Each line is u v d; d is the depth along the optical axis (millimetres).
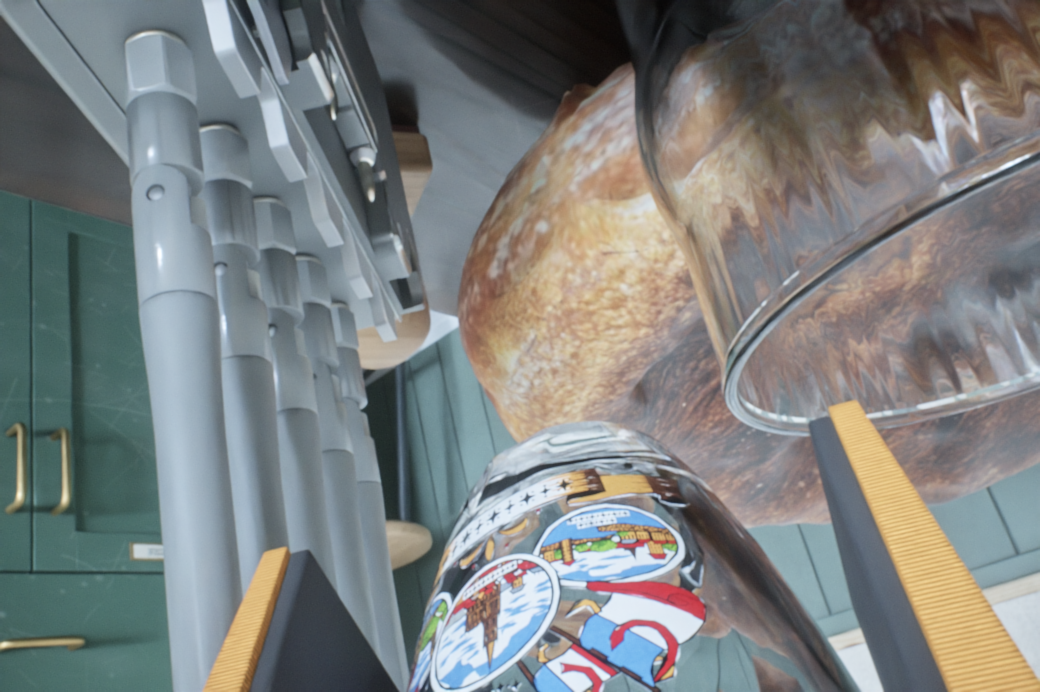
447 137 309
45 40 129
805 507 323
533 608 85
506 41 276
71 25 128
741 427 280
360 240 190
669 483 103
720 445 285
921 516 67
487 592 91
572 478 103
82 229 1546
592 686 75
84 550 1309
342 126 186
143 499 1416
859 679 1424
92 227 1563
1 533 1239
